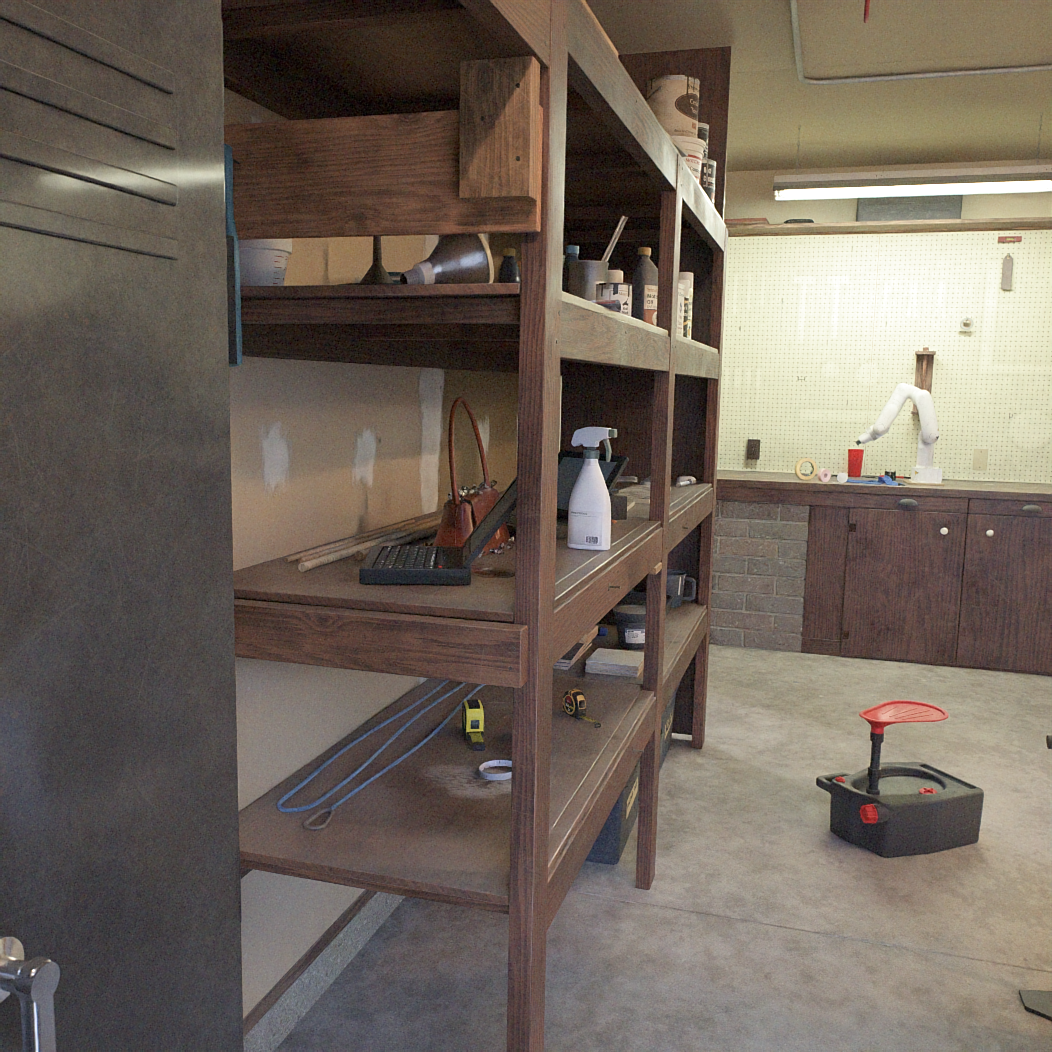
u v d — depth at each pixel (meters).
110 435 0.703
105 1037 0.736
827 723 4.190
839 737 4.022
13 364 0.616
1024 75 3.862
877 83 3.999
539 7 1.337
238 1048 0.914
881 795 3.019
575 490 2.126
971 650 5.049
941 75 3.822
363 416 2.294
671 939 2.519
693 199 2.795
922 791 3.104
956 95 4.137
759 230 5.515
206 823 0.844
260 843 1.751
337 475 2.190
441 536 2.024
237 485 1.821
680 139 3.150
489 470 3.169
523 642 1.492
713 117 3.633
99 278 0.683
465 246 1.608
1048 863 2.971
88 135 0.666
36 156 0.619
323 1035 2.121
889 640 5.158
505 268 2.791
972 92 4.092
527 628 1.508
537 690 1.525
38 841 0.660
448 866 1.681
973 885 2.828
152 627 0.760
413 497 2.599
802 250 5.581
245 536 1.856
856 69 3.831
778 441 5.751
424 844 1.759
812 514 5.207
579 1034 2.142
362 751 2.198
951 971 2.404
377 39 1.711
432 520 2.491
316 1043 2.095
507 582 1.756
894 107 4.328
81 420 0.675
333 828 1.815
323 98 1.952
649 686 2.686
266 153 1.519
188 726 0.811
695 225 3.038
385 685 2.500
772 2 3.189
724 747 3.883
